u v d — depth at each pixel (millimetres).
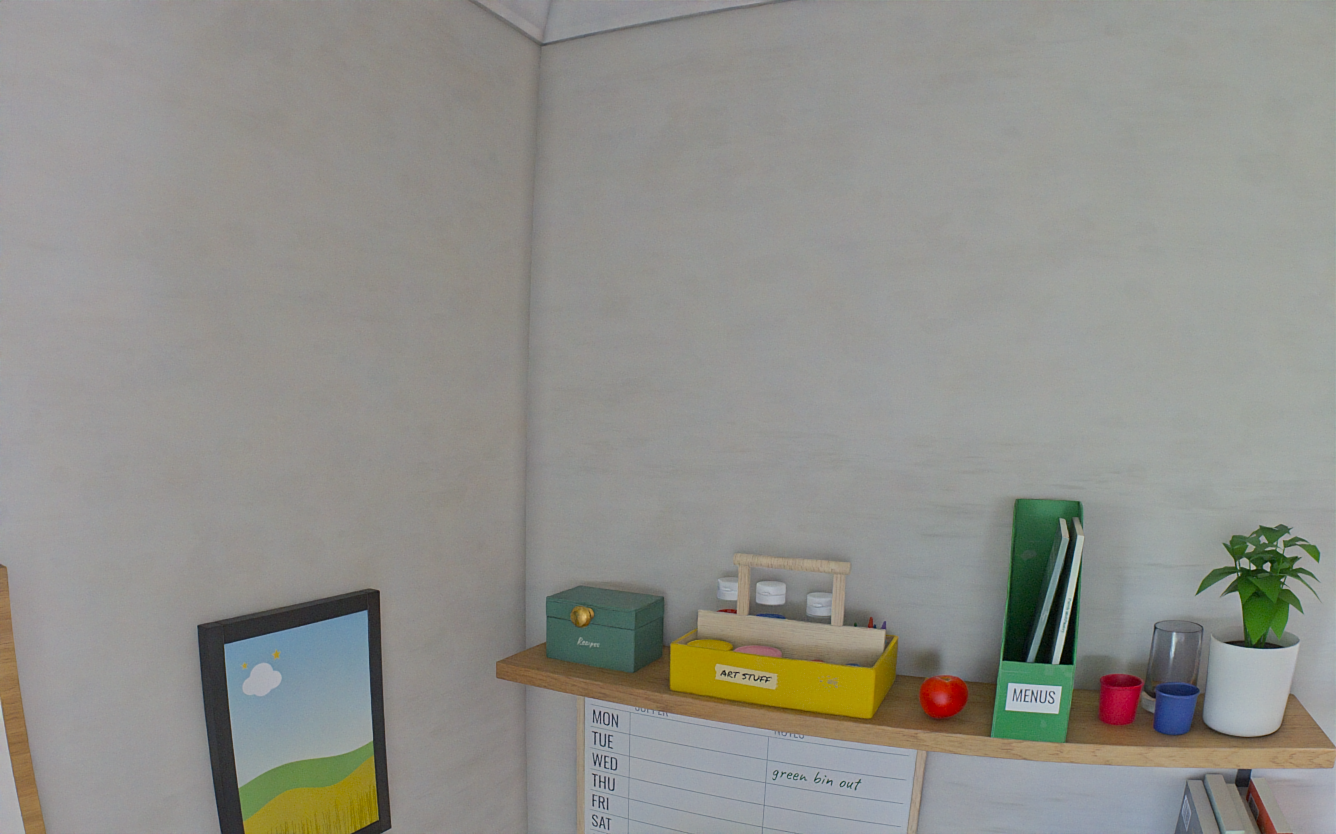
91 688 755
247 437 969
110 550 791
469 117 1339
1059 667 911
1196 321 1033
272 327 1001
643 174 1420
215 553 923
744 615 1200
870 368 1249
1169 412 1052
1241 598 835
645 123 1420
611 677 1212
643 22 1410
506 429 1462
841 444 1268
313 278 1060
